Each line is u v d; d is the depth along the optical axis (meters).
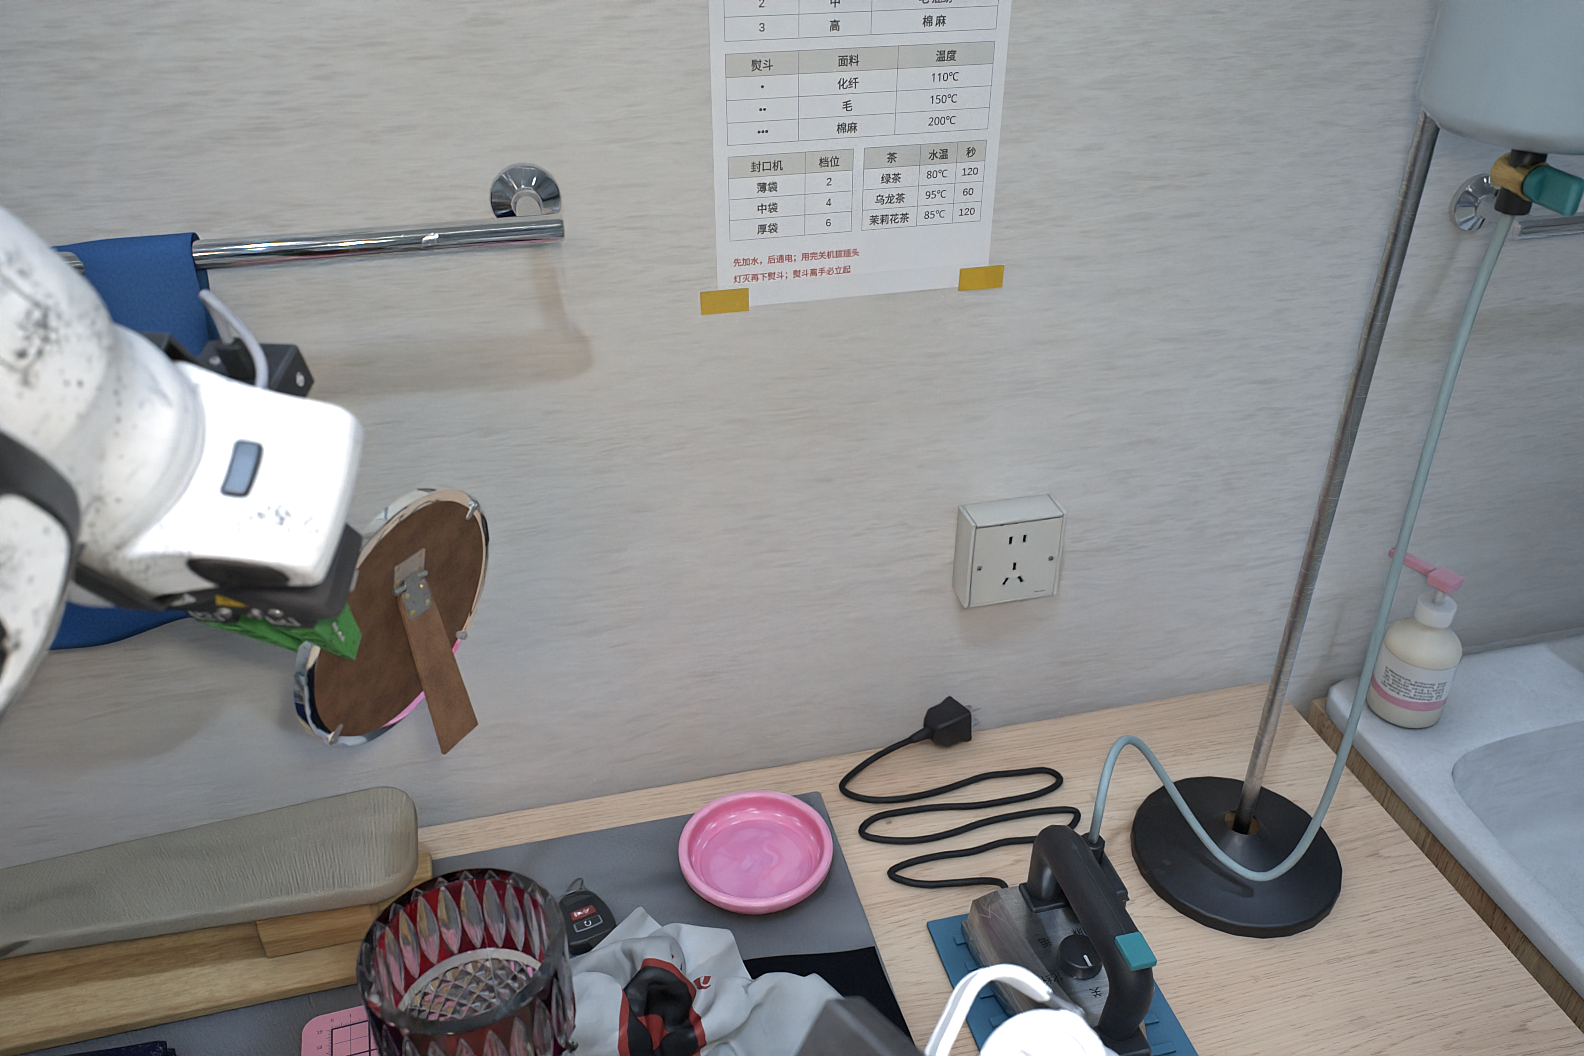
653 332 0.918
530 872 1.021
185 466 0.426
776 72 0.842
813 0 0.824
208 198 0.795
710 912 0.988
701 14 0.811
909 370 0.988
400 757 1.061
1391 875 1.040
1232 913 0.988
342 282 0.843
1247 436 1.110
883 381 0.988
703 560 1.033
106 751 0.986
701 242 0.891
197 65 0.755
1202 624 1.219
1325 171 0.989
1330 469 0.854
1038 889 0.925
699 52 0.823
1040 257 0.965
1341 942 0.982
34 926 0.855
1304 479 1.153
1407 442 1.161
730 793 1.115
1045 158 0.924
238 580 0.442
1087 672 1.213
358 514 0.935
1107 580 1.157
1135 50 0.898
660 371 0.935
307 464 0.439
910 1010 0.927
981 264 0.955
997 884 1.006
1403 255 0.770
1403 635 1.181
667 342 0.925
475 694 1.046
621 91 0.824
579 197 0.853
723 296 0.916
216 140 0.779
